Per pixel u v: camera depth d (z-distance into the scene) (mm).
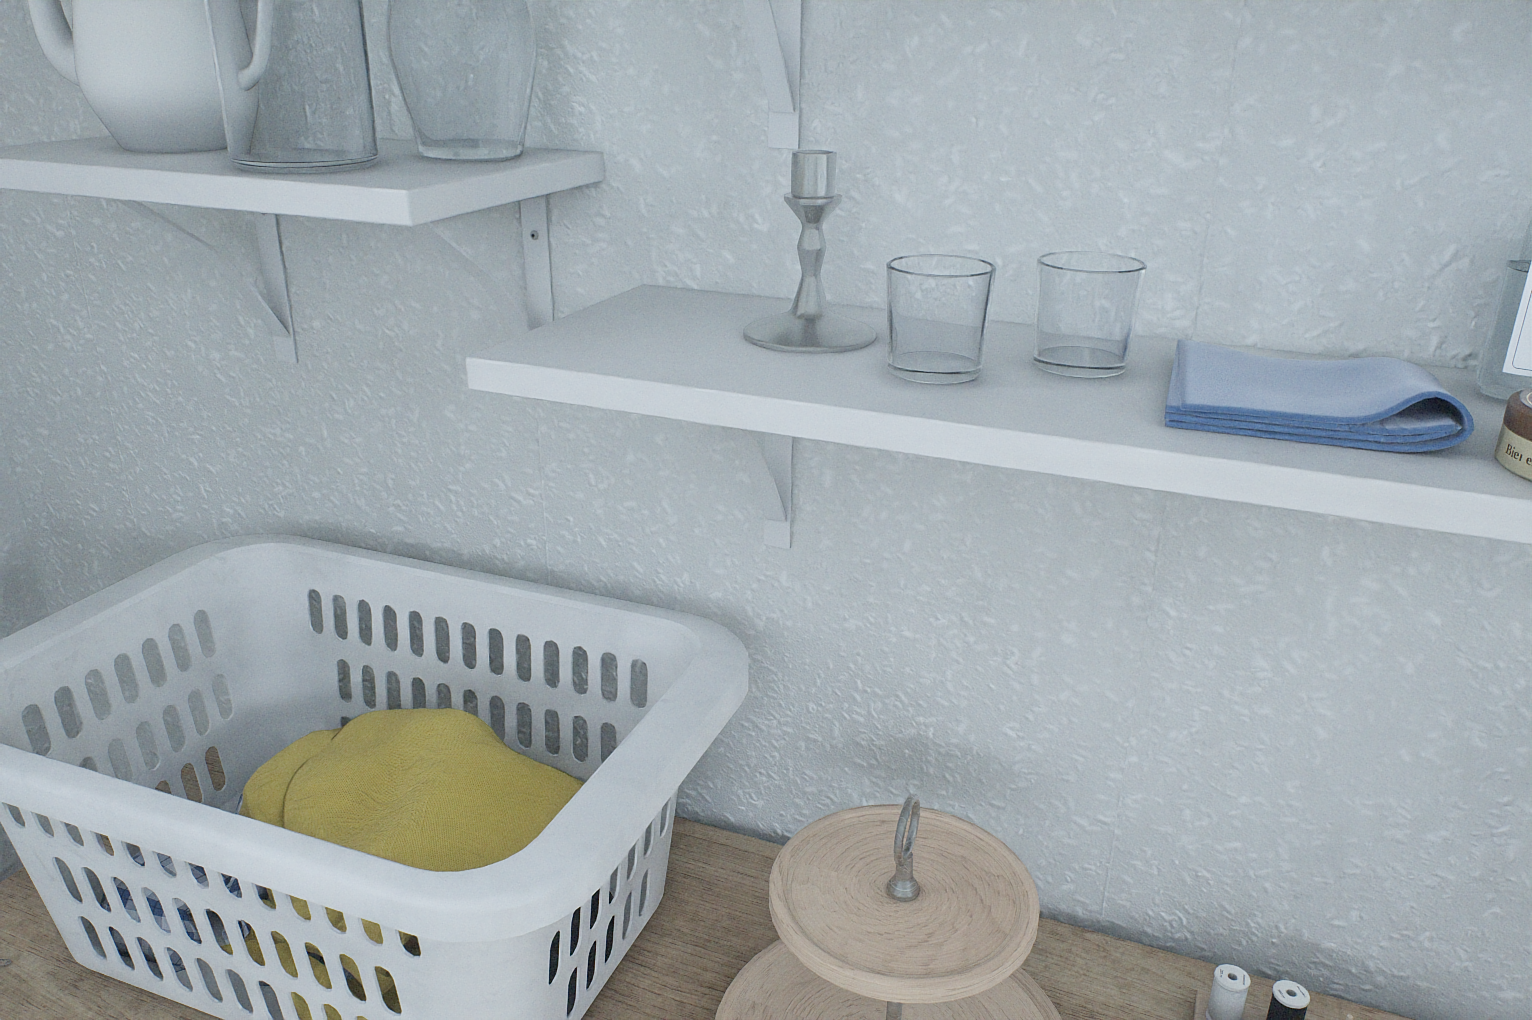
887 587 966
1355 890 906
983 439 632
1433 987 911
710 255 919
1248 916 950
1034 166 804
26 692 921
